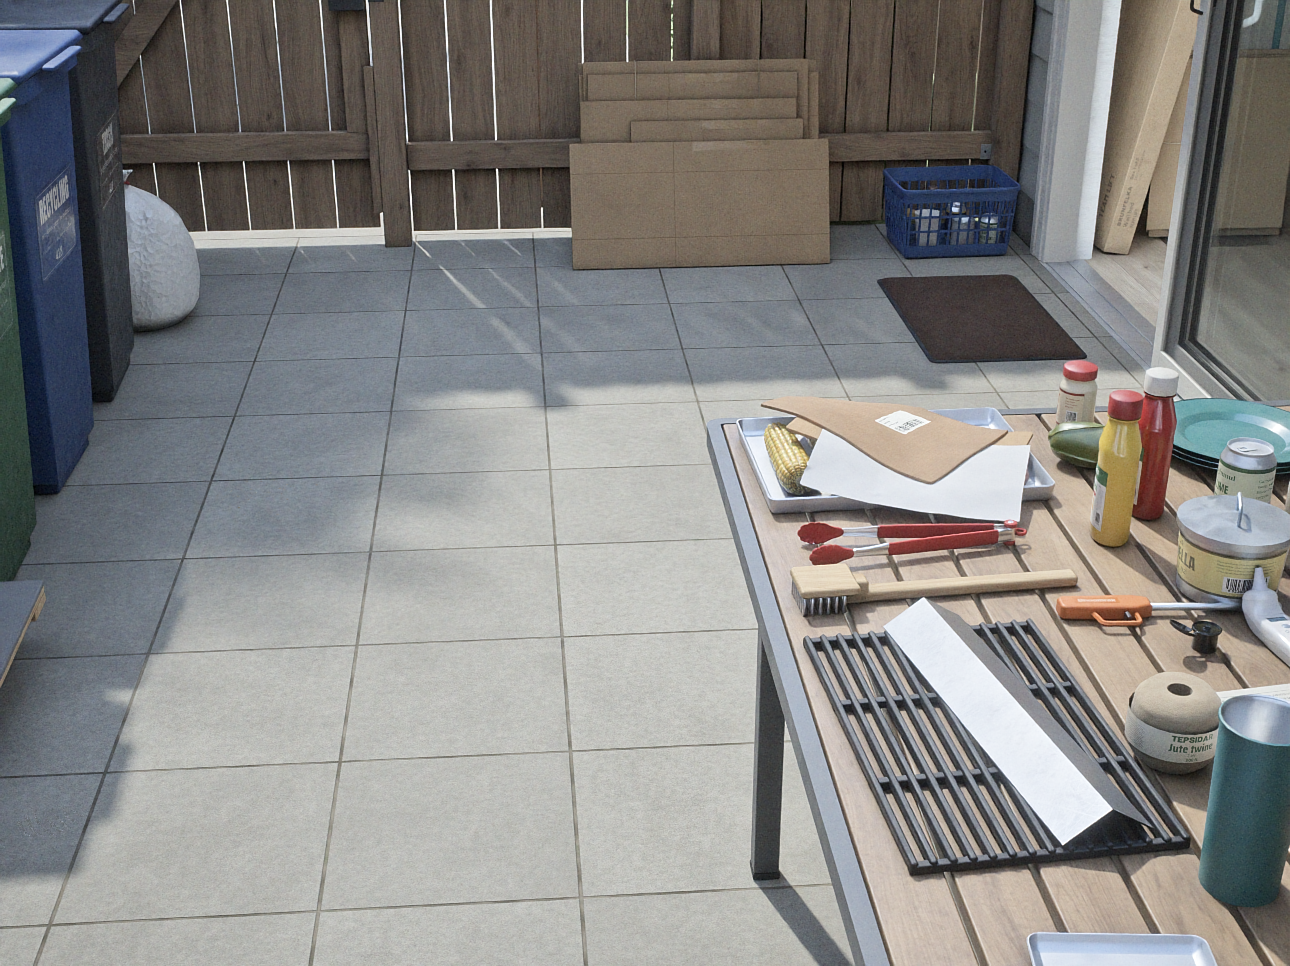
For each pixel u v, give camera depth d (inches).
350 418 170.30
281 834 107.78
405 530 147.28
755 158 214.19
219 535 146.44
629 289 207.52
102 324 169.20
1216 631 72.59
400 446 163.88
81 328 158.64
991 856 59.25
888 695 68.70
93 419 164.11
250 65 214.86
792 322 196.43
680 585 138.06
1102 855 59.88
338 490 154.76
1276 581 75.77
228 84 215.64
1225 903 57.80
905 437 90.97
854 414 92.42
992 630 74.12
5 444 134.44
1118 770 63.92
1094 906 57.52
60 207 150.15
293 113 217.84
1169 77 210.52
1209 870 57.86
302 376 180.91
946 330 192.48
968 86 223.86
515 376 180.83
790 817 109.36
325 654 128.13
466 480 156.71
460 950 97.75
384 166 218.88
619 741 117.37
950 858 59.13
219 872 104.29
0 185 132.06
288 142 217.88
